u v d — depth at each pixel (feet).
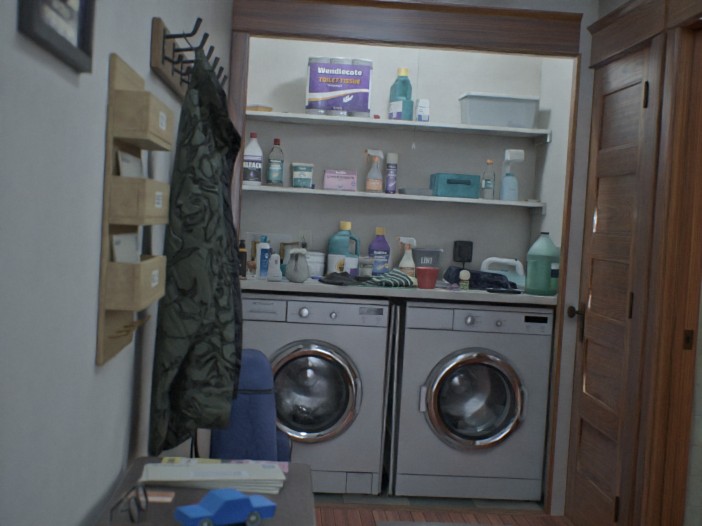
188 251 6.121
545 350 14.490
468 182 15.825
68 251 4.162
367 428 14.374
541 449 14.563
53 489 4.122
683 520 10.995
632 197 12.083
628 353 11.816
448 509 14.008
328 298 14.233
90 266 4.648
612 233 12.666
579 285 13.905
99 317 4.892
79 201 4.327
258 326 14.193
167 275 6.128
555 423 13.984
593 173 13.564
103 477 5.310
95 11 4.189
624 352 11.955
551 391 14.128
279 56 16.415
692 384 10.917
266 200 16.523
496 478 14.548
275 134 16.476
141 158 6.042
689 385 10.898
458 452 14.482
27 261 3.512
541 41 13.623
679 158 10.760
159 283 5.590
